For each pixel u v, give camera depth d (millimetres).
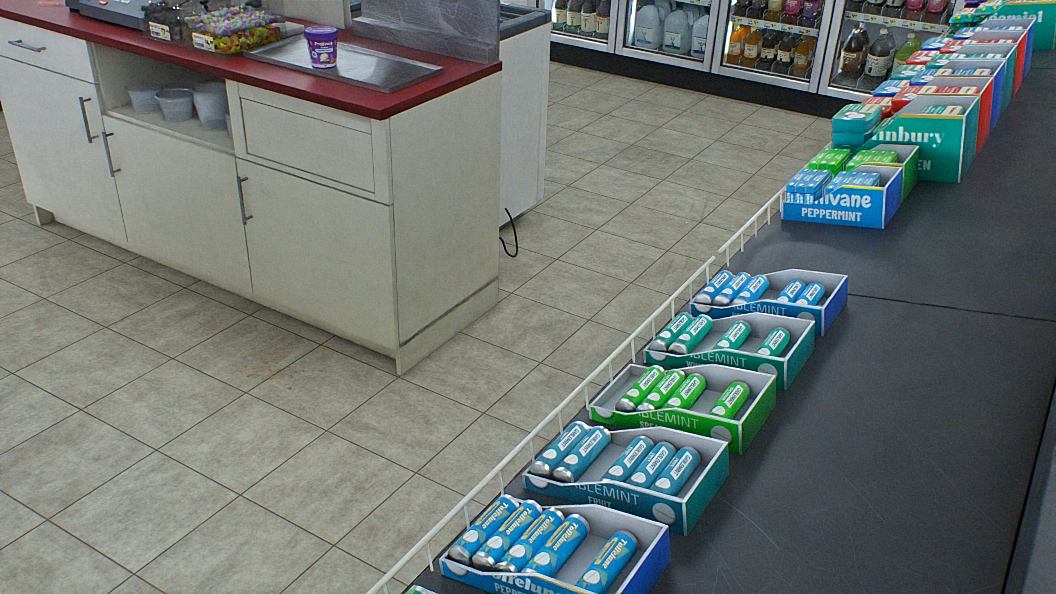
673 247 3719
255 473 2490
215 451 2562
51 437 2592
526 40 3428
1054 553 540
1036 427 813
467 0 2819
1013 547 687
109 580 2163
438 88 2625
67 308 3171
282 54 2821
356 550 2265
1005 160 1421
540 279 3456
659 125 4941
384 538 2302
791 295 1042
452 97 2695
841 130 1424
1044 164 1387
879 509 739
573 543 715
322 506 2391
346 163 2618
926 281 1087
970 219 1235
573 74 5671
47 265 3420
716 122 5011
